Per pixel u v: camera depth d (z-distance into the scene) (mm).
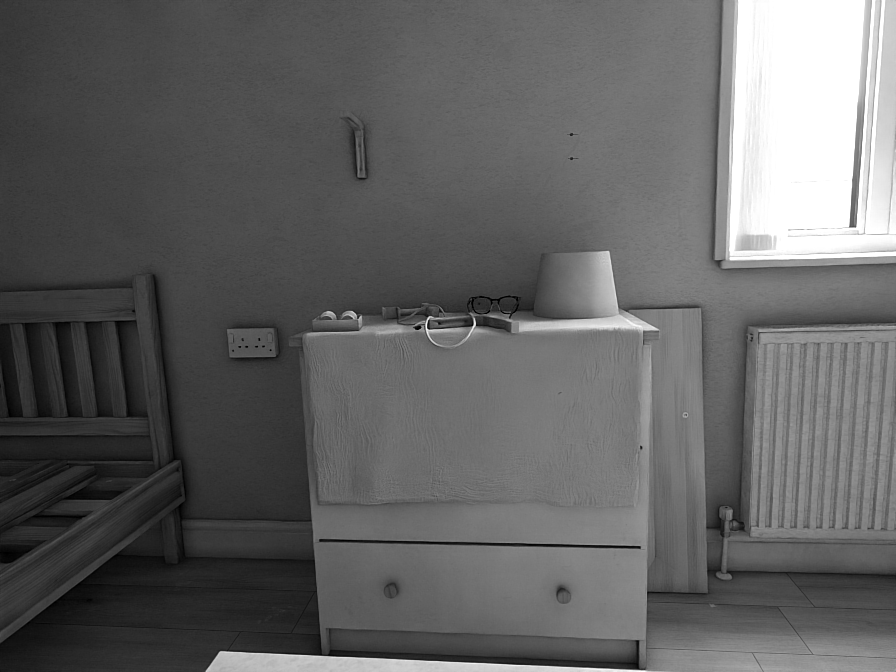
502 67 1580
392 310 1528
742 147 1609
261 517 1870
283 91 1654
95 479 1792
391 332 1249
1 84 1744
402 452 1274
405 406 1263
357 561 1358
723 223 1563
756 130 1599
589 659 1354
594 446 1228
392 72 1613
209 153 1706
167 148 1717
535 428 1233
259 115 1672
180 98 1690
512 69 1578
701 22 1509
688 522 1601
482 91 1595
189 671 1370
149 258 1776
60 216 1788
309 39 1625
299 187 1692
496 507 1300
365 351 1247
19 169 1779
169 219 1750
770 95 1563
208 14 1645
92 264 1800
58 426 1842
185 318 1794
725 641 1405
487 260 1664
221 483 1867
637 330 1181
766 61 1556
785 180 1612
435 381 1246
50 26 1700
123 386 1804
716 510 1702
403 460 1278
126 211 1762
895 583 1614
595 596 1306
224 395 1819
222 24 1645
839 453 1550
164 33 1667
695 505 1599
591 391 1207
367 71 1620
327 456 1292
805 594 1579
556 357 1204
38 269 1823
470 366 1229
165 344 1814
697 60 1524
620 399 1206
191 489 1882
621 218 1606
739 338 1620
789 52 1550
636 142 1571
